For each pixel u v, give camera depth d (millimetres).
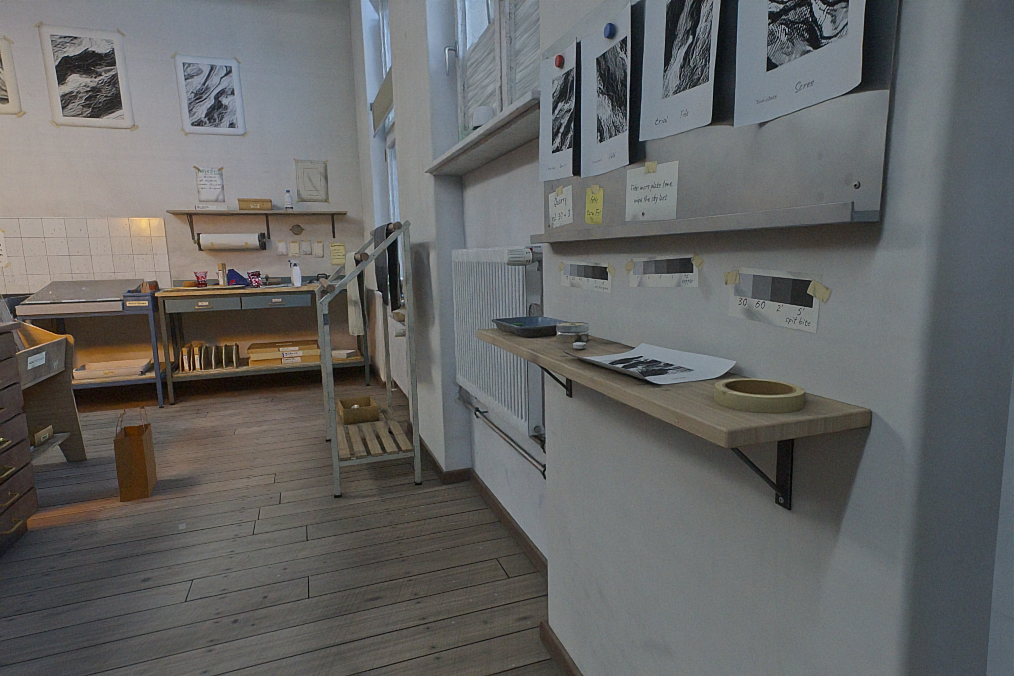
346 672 1620
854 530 713
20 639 1824
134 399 4891
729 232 876
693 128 917
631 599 1236
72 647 1774
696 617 1026
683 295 991
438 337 2833
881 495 676
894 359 649
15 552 2366
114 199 4972
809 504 774
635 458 1177
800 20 720
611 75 1136
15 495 2301
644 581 1181
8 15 4606
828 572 754
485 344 2222
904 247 630
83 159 4869
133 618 1901
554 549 1621
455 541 2325
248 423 4078
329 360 2681
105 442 3748
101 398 4960
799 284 761
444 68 2657
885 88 626
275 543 2356
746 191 822
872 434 681
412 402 2837
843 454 719
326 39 5346
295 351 5012
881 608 689
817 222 668
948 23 579
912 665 678
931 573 669
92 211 4933
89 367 4780
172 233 5141
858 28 638
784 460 800
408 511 2606
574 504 1473
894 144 633
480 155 2188
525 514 2240
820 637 775
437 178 2711
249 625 1840
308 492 2850
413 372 2819
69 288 4666
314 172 5452
